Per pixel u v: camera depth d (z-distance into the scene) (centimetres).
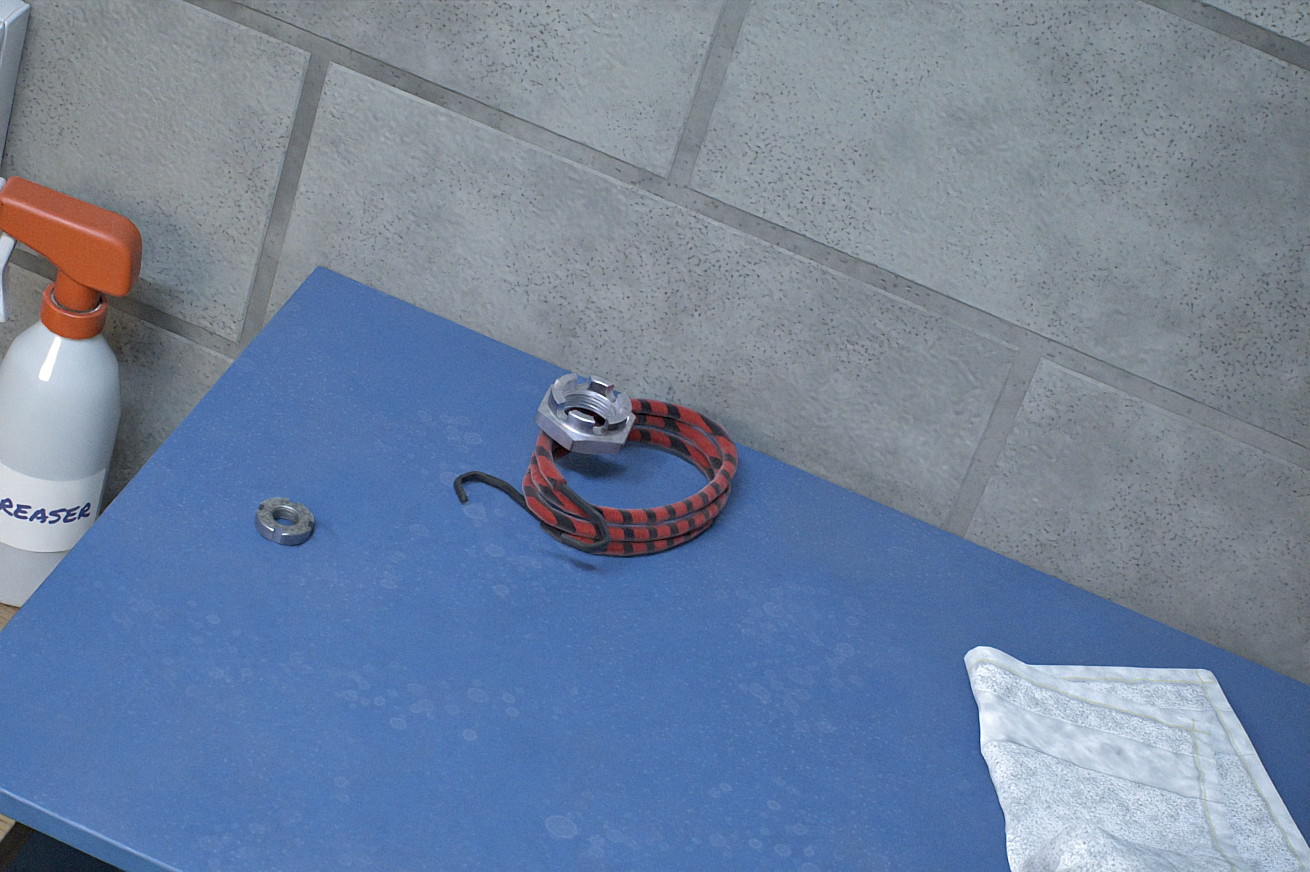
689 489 152.8
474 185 154.8
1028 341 149.8
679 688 139.6
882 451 155.4
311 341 153.9
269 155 157.6
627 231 153.5
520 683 136.6
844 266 150.9
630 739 135.6
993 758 140.4
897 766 139.5
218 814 124.1
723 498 150.0
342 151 156.1
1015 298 148.7
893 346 152.2
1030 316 149.0
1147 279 146.0
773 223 150.8
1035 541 155.3
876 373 153.2
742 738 138.0
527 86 151.0
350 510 143.4
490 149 153.5
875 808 136.6
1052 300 148.2
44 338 155.9
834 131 147.1
